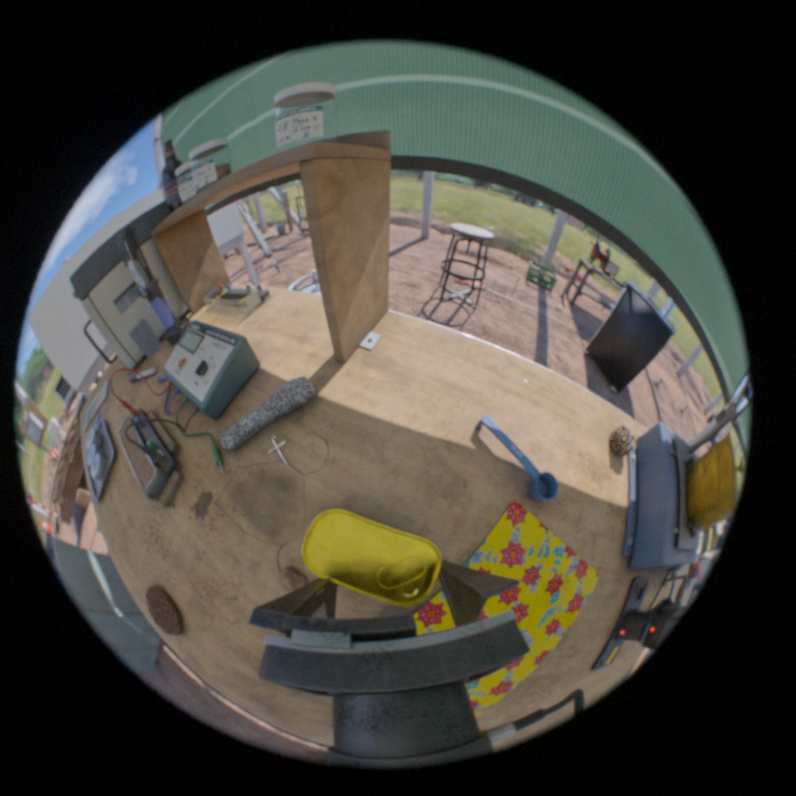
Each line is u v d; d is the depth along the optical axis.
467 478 0.248
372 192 0.193
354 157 0.133
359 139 0.148
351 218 0.192
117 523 0.162
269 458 0.260
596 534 0.185
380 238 0.266
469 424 0.287
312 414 0.295
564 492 0.227
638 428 0.270
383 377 0.328
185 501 0.217
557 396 0.312
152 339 0.381
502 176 0.180
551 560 0.180
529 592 0.162
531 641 0.119
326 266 0.203
